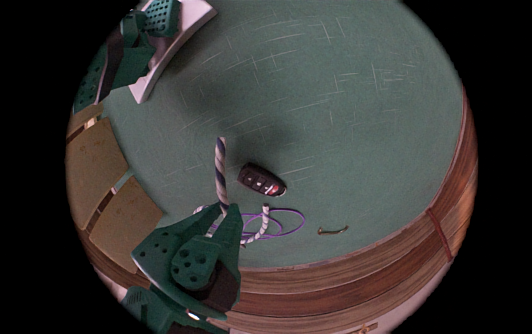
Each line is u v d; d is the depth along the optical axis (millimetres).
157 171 171
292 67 97
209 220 97
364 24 53
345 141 137
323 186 176
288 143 141
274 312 293
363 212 223
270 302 344
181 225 73
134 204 170
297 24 70
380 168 157
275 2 54
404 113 105
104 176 95
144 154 152
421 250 193
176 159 156
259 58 93
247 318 272
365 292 232
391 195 197
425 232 239
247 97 114
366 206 211
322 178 168
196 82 102
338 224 243
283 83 106
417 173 164
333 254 394
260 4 56
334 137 135
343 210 212
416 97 86
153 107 111
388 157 146
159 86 98
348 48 78
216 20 64
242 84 107
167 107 114
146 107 109
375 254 358
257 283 447
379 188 182
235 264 60
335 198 192
